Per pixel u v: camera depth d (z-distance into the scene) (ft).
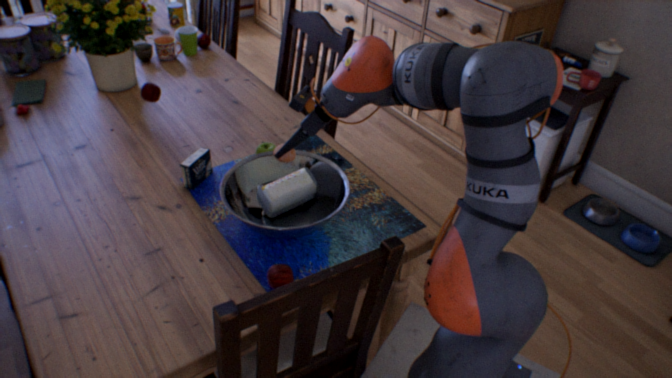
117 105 6.538
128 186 5.293
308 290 3.464
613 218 8.963
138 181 5.365
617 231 8.922
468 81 2.951
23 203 5.012
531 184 3.094
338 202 4.909
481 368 3.590
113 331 3.932
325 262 4.595
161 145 5.895
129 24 6.205
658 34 8.060
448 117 10.269
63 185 5.255
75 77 7.063
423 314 4.784
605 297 7.755
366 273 3.733
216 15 8.606
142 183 5.342
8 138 5.855
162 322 4.018
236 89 7.021
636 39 8.350
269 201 4.809
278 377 4.291
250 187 5.142
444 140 10.522
